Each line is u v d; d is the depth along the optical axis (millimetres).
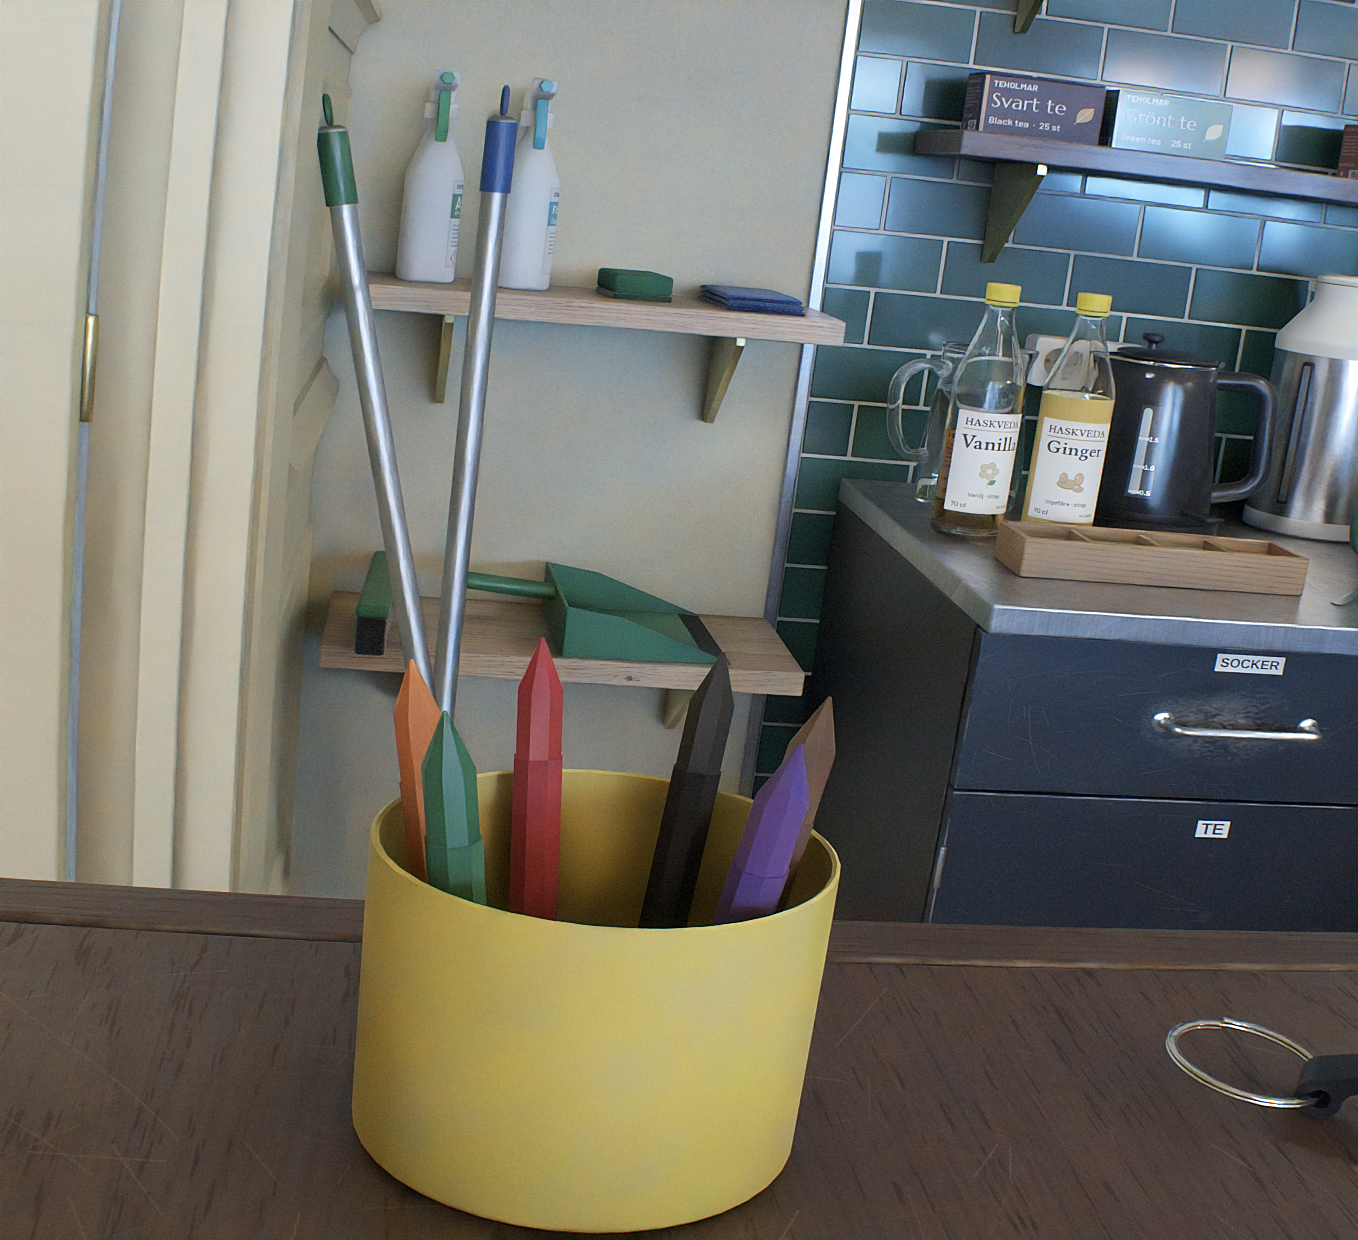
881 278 2162
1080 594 1684
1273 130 2158
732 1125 281
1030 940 413
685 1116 275
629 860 336
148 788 1458
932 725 1756
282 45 1320
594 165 2096
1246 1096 329
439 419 2161
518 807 319
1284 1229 296
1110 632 1626
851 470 2225
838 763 2109
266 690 1541
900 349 2191
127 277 1356
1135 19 2104
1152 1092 343
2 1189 274
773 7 2065
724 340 2084
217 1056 325
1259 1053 363
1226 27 2117
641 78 2073
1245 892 1740
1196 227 2183
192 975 356
